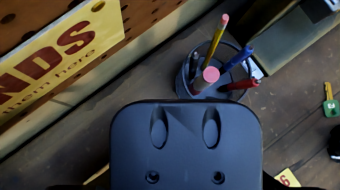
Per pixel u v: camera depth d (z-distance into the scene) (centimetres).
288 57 52.4
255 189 11.4
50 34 18.1
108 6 20.0
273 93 53.6
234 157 11.4
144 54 53.3
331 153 52.9
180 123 11.5
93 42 23.9
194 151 11.5
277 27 52.7
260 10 41.7
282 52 52.4
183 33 53.7
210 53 45.3
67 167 50.9
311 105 53.7
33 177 50.5
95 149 51.4
